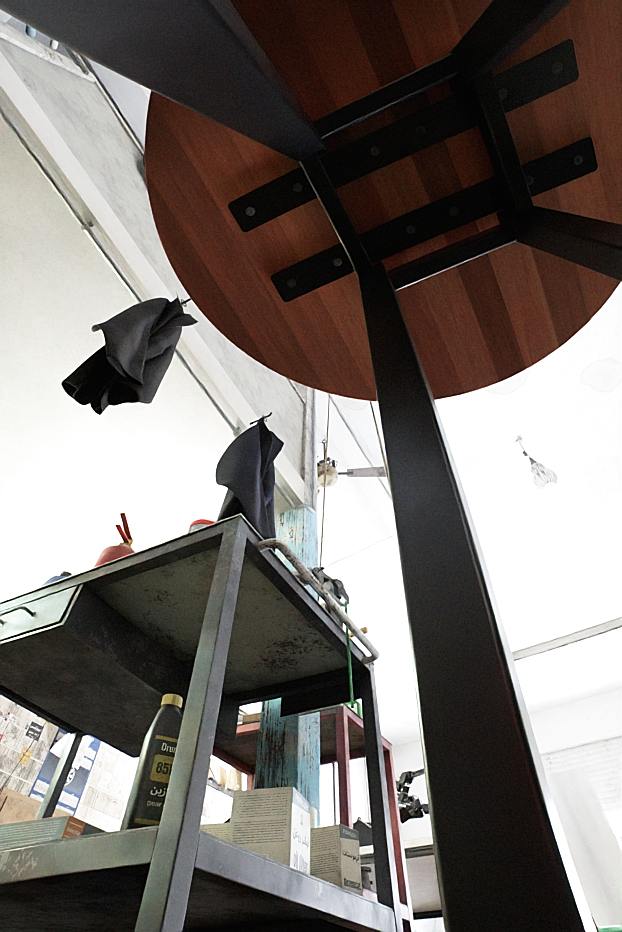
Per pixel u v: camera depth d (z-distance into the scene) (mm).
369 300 695
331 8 613
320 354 926
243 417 2018
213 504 2241
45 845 539
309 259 821
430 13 615
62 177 1449
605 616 5930
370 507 4770
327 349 920
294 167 737
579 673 6765
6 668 1075
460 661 234
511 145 670
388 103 641
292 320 887
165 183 747
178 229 791
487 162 728
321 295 861
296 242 807
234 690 1401
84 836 528
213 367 1950
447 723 212
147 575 1097
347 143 716
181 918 435
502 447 4374
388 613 5747
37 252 1585
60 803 2985
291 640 1241
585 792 3902
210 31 179
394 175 744
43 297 1679
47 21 130
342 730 1424
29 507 2263
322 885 653
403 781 3064
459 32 627
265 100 307
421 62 649
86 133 1790
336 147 720
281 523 2202
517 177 696
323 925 829
